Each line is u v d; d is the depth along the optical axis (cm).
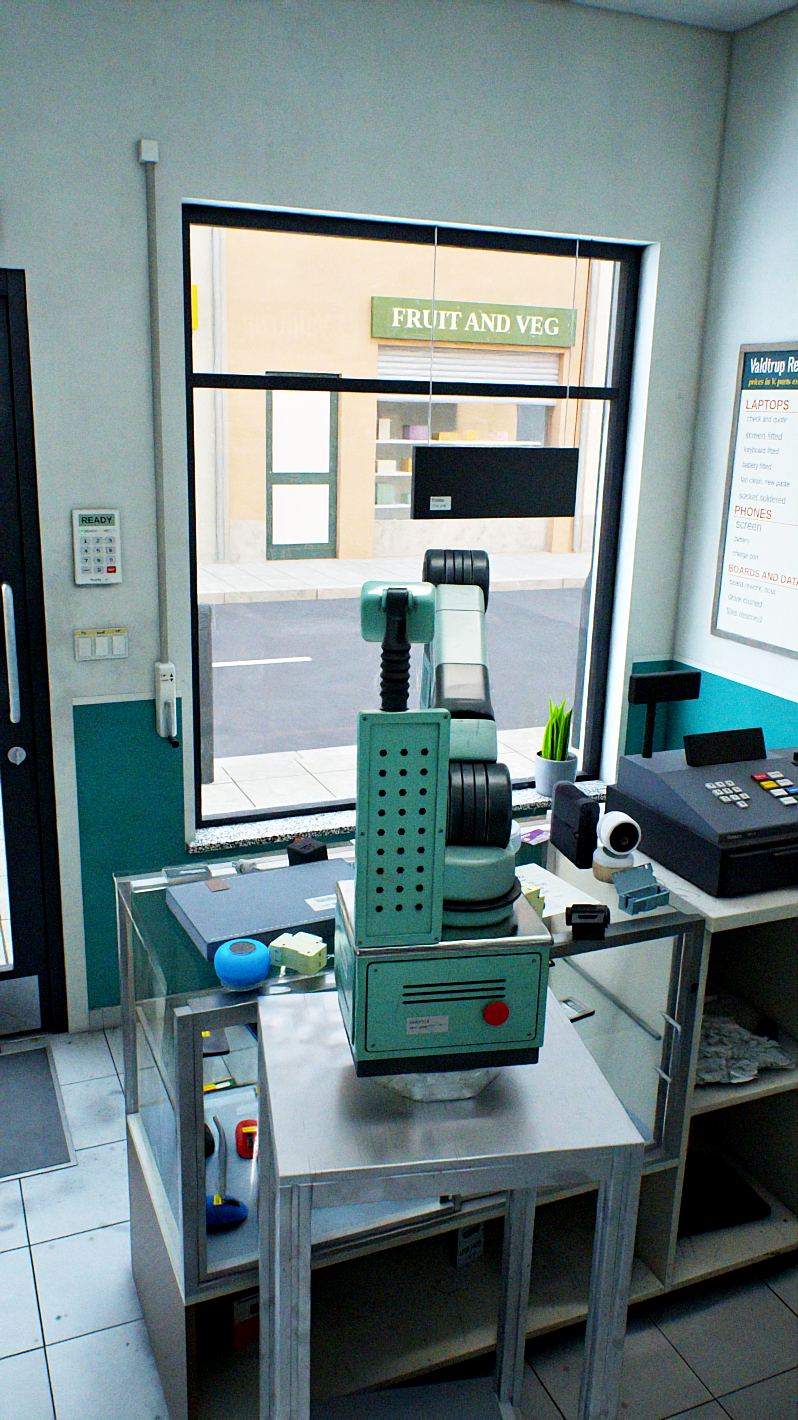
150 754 322.4
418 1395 186.4
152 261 285.5
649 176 336.0
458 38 303.6
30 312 280.4
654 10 317.3
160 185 284.3
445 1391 187.2
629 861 217.3
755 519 341.5
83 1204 264.7
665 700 235.9
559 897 211.9
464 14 302.5
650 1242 233.2
